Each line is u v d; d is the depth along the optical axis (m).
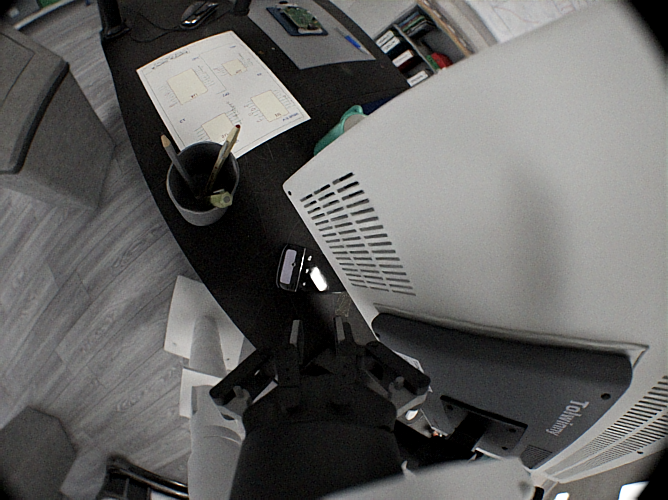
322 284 0.335
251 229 0.315
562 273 0.053
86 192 0.530
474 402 0.125
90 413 0.505
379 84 0.438
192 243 0.278
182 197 0.266
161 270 0.844
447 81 0.056
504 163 0.059
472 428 0.130
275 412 0.101
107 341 0.670
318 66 0.365
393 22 0.946
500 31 0.598
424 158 0.088
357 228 0.162
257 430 0.071
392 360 0.133
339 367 0.128
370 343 0.155
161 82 0.231
